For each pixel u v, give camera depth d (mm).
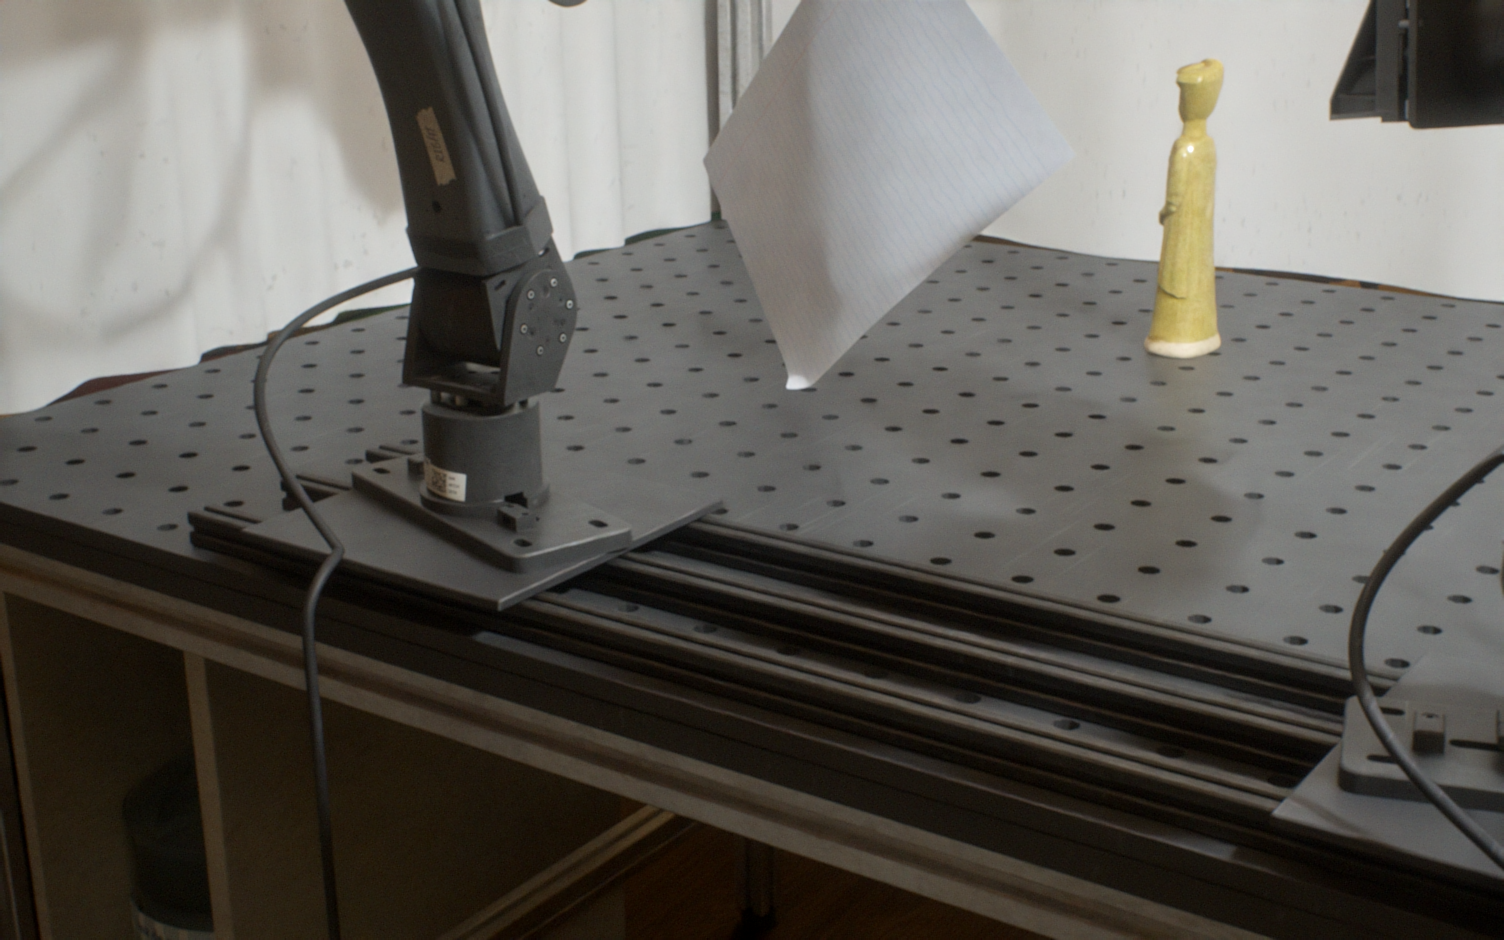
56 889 1938
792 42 1387
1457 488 799
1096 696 902
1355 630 780
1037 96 1874
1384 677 907
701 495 1138
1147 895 816
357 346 1576
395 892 1899
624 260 1871
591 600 1058
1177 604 1043
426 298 1075
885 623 975
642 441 1327
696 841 2483
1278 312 1647
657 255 1891
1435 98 961
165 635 1180
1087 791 834
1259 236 1797
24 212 1393
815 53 1368
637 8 1929
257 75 1567
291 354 1555
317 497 1179
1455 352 1524
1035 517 1175
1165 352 1515
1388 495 1205
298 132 1594
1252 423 1350
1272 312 1648
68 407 1421
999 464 1271
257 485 1248
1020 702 927
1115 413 1376
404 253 1704
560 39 1816
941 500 1206
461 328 1064
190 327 1520
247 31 1554
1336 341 1555
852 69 1345
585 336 1598
